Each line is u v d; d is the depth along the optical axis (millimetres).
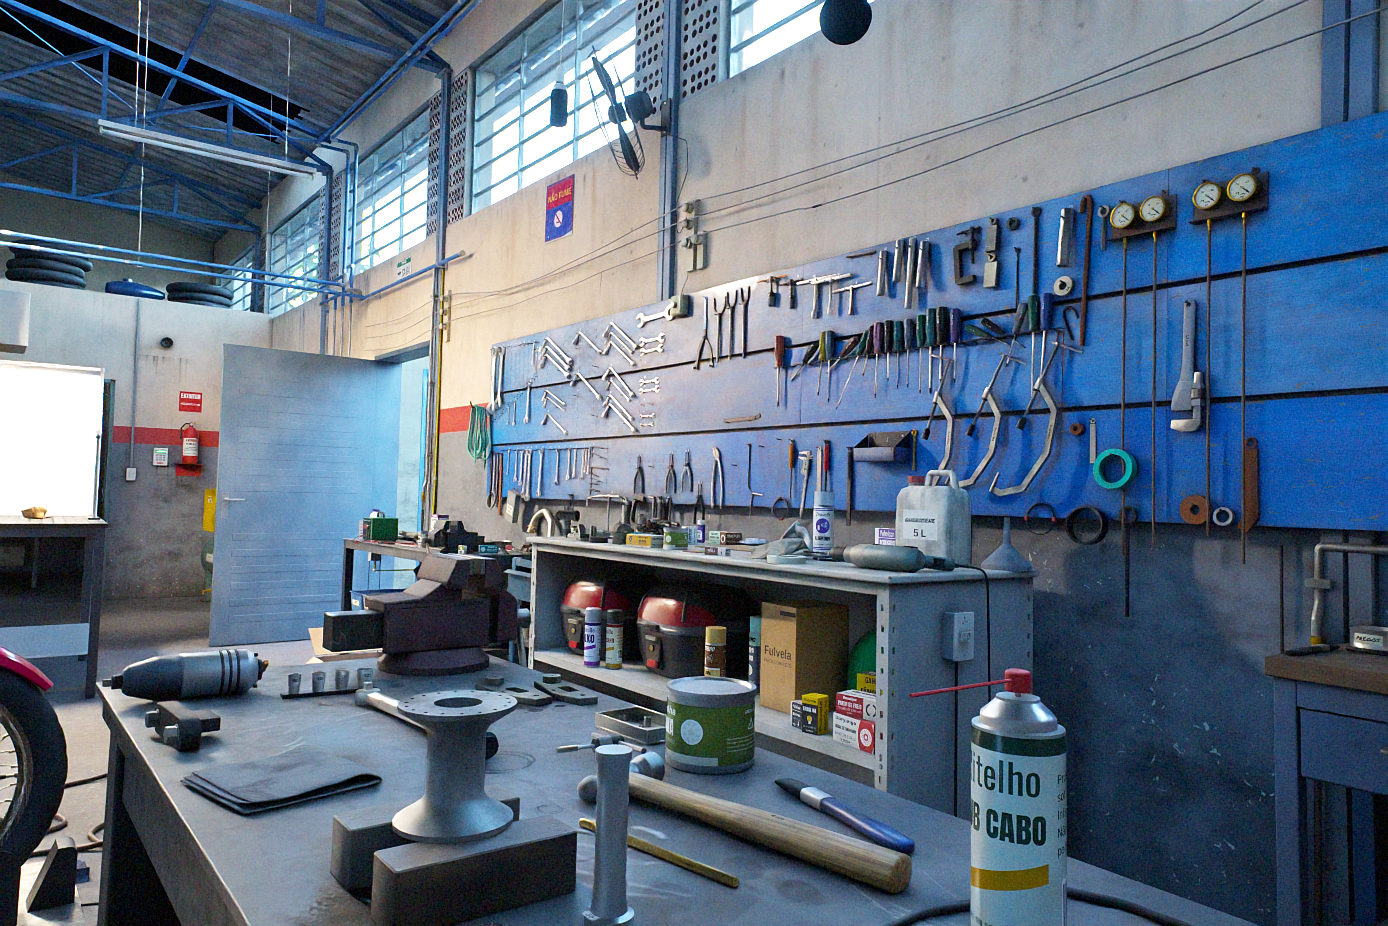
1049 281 2682
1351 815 2093
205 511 9146
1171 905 727
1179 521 2367
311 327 8862
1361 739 1724
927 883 750
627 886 728
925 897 724
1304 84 2248
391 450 7440
